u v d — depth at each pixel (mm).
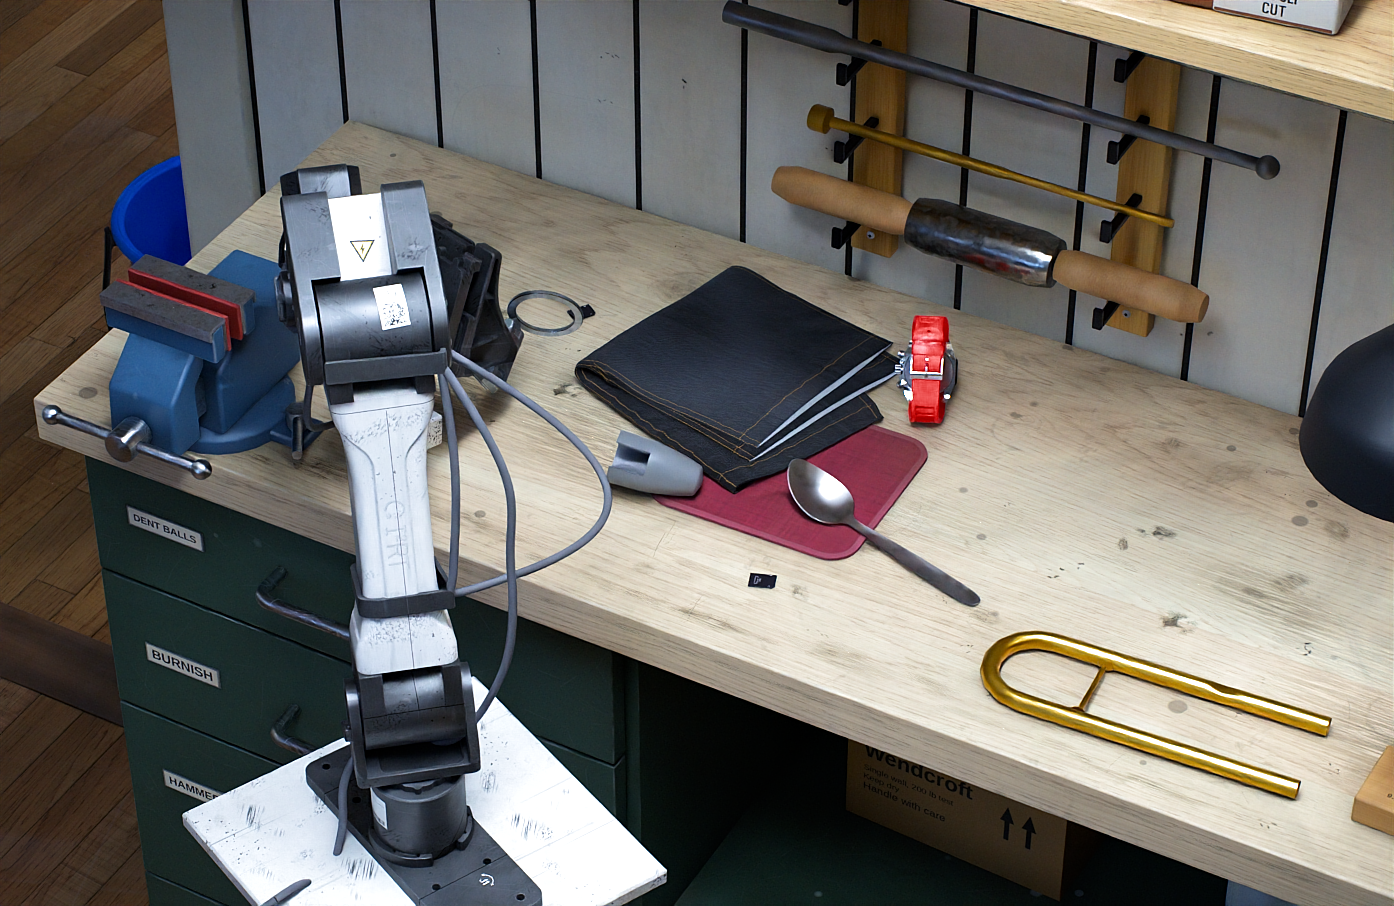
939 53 2631
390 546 2170
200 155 3092
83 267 4354
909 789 2818
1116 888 2803
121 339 2733
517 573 2235
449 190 2890
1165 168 2557
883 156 2681
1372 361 2087
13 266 4357
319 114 3010
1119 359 2712
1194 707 2387
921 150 2615
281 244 2439
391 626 2194
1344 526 2537
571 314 2750
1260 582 2489
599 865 2286
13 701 3726
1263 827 2295
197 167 3103
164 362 2544
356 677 2231
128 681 2878
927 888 2805
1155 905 2788
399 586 2183
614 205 2871
